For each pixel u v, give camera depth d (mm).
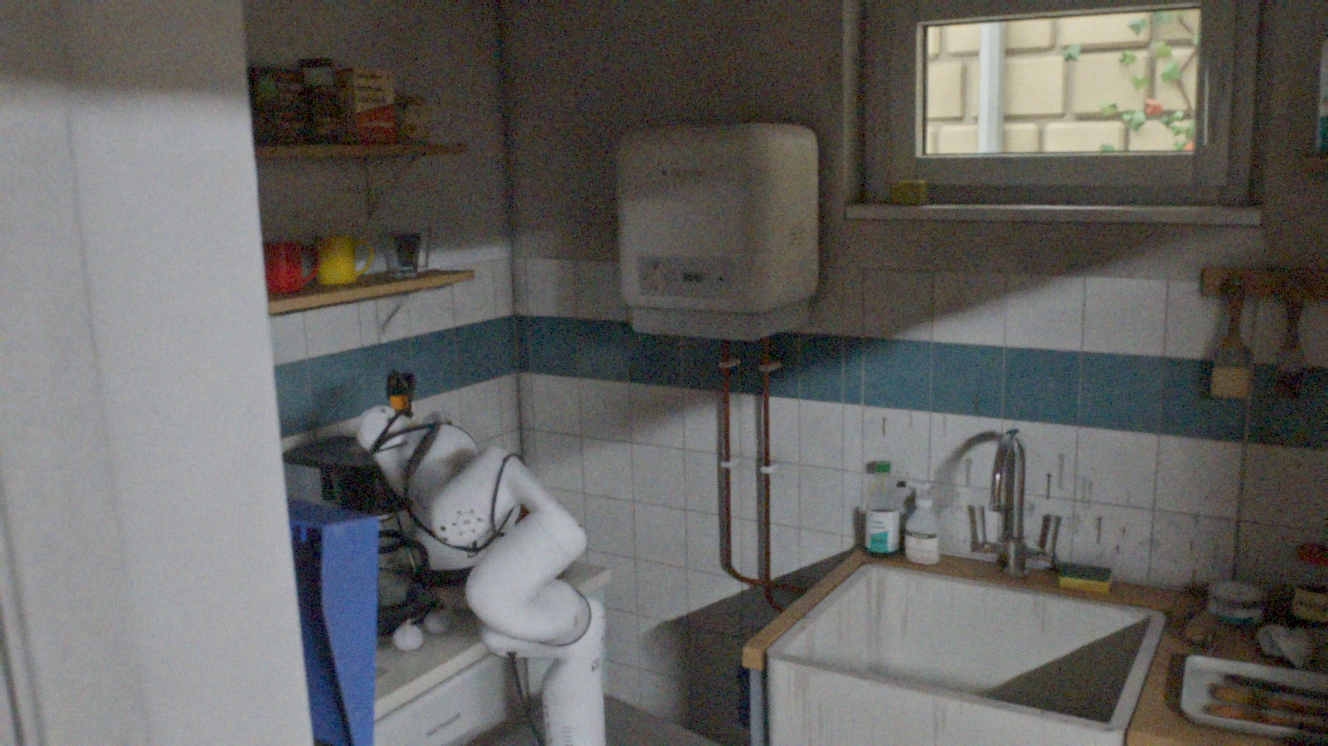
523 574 1391
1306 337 1911
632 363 2664
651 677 2811
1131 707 1672
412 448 1671
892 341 2314
